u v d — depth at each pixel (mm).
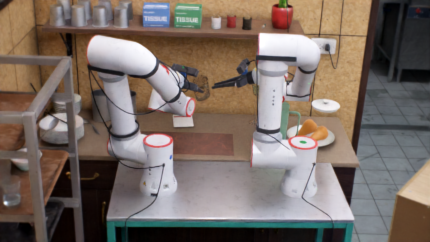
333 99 3169
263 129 2321
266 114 2298
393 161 4560
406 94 5801
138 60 2086
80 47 3044
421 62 5946
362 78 3116
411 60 5937
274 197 2395
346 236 2306
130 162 2610
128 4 2847
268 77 2246
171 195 2381
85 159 2724
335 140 2939
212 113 3201
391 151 4708
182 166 2594
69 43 3030
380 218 3857
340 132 3022
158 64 2146
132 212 2264
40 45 3039
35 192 1643
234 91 3148
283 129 2734
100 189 2804
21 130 1784
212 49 3051
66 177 2776
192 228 2898
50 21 2766
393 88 5932
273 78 2244
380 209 3953
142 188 2385
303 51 2194
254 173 2562
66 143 2812
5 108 1922
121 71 2124
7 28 2576
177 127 3009
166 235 2924
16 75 2716
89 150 2757
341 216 2289
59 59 1947
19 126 1808
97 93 3062
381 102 5598
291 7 2844
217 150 2800
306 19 2988
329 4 2957
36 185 1634
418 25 5788
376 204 4007
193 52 3058
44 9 2962
